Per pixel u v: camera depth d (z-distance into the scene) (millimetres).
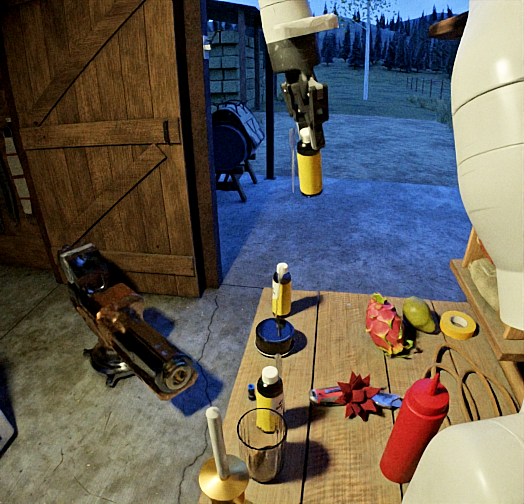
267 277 2499
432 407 356
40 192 2051
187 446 1348
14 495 1086
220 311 2161
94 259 1696
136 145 1822
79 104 1748
